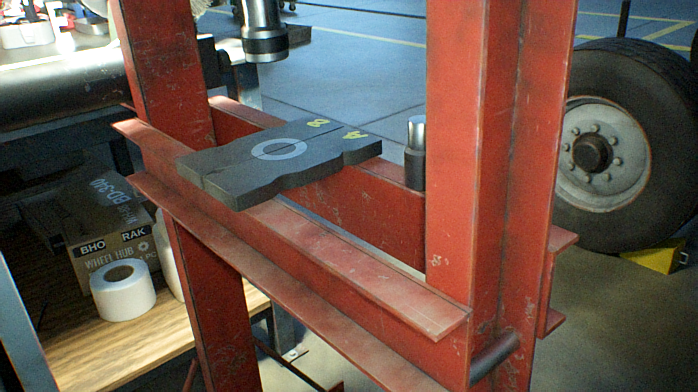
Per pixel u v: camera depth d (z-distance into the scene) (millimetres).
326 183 717
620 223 1880
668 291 1806
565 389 1475
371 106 3696
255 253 674
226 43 1362
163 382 1590
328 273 558
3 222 2053
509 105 439
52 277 1705
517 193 472
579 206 2005
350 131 708
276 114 3674
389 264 473
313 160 632
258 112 864
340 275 467
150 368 1353
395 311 421
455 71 350
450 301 424
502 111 435
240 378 1152
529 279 496
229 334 1094
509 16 401
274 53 595
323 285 575
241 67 1248
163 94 849
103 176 2186
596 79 1769
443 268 426
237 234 711
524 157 454
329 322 552
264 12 578
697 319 1681
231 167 629
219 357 1096
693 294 1785
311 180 623
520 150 454
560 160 2049
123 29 793
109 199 1997
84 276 1583
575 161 1930
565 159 2016
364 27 6196
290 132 718
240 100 1275
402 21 6373
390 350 512
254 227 661
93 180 2157
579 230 2013
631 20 5616
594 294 1816
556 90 410
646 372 1509
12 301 1089
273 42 589
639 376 1498
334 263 480
